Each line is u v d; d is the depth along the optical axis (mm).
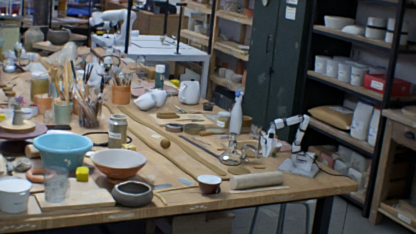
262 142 2956
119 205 2367
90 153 2916
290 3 5155
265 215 4388
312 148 5234
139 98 3743
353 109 5237
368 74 4549
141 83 4407
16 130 2792
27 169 2578
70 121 3405
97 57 5398
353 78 4632
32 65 4579
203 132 3365
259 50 5615
